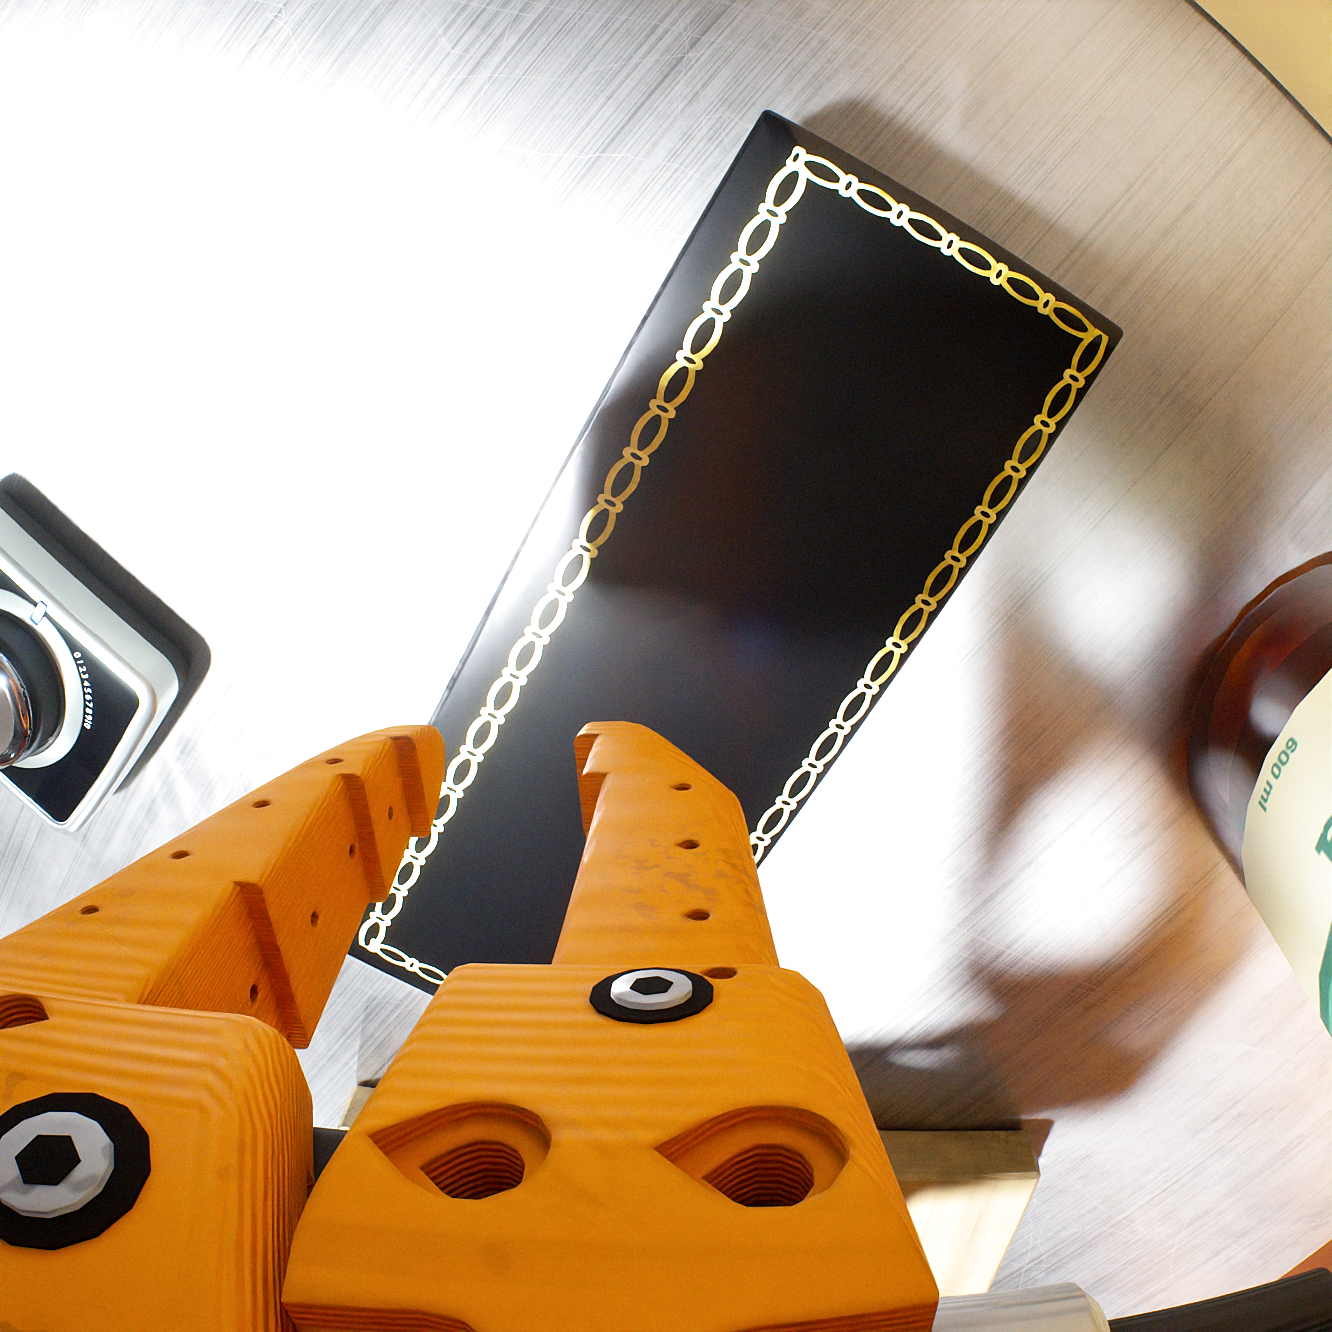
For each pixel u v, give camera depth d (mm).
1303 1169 261
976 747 210
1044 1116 251
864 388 137
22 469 198
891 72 160
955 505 143
